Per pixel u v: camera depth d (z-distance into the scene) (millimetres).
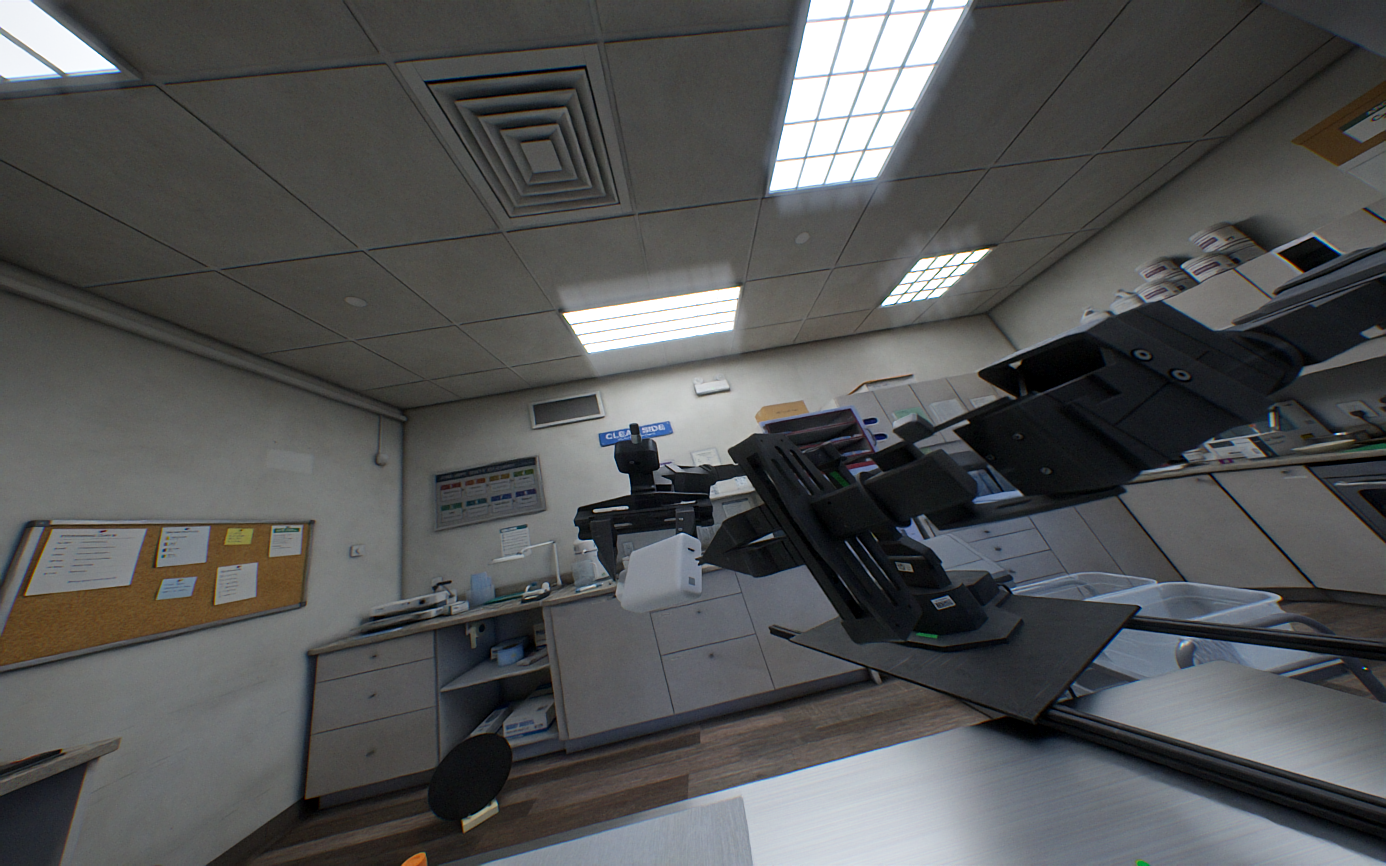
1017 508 139
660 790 1330
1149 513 2022
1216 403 122
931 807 289
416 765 1649
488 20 944
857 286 2542
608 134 1266
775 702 1765
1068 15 1190
